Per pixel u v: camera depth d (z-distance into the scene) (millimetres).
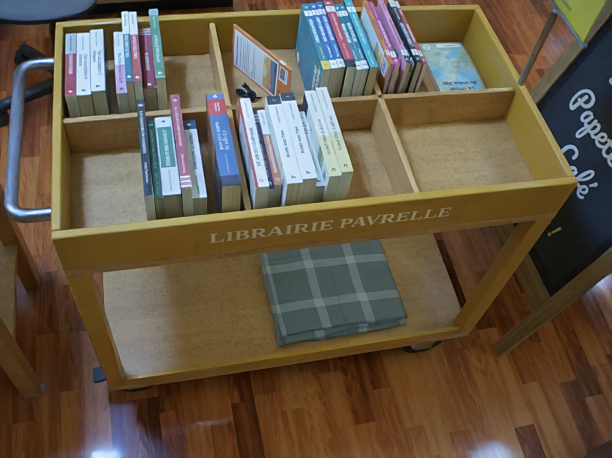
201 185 1084
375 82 1312
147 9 2613
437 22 1491
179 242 1086
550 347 1957
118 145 1236
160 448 1654
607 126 1573
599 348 1975
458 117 1387
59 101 1164
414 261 1850
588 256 1627
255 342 1652
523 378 1888
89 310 1209
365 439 1732
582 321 2024
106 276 1706
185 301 1693
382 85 1326
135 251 1080
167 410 1712
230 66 1412
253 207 1106
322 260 1795
